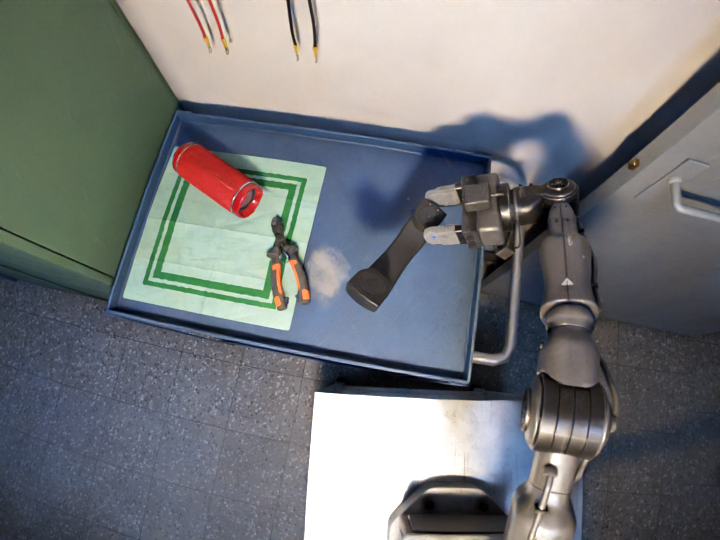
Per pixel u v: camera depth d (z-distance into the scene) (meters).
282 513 1.369
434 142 0.913
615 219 0.780
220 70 0.793
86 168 0.661
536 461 0.343
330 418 0.746
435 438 0.732
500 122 0.795
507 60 0.635
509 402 0.747
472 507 0.656
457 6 0.555
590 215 0.792
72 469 1.409
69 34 0.551
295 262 0.745
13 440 1.437
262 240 0.782
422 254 0.771
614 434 1.416
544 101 0.708
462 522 0.591
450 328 0.731
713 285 0.963
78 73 0.592
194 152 0.754
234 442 1.441
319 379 1.502
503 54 0.625
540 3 0.517
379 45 0.662
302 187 0.813
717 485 1.336
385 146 0.833
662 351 1.498
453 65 0.673
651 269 0.971
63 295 1.607
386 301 0.747
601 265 1.030
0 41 0.437
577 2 0.499
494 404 0.747
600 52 0.569
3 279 1.632
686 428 1.408
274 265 0.744
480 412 0.743
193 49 0.741
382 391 1.291
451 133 0.867
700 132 0.485
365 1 0.578
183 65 0.792
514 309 0.715
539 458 0.337
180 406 1.479
